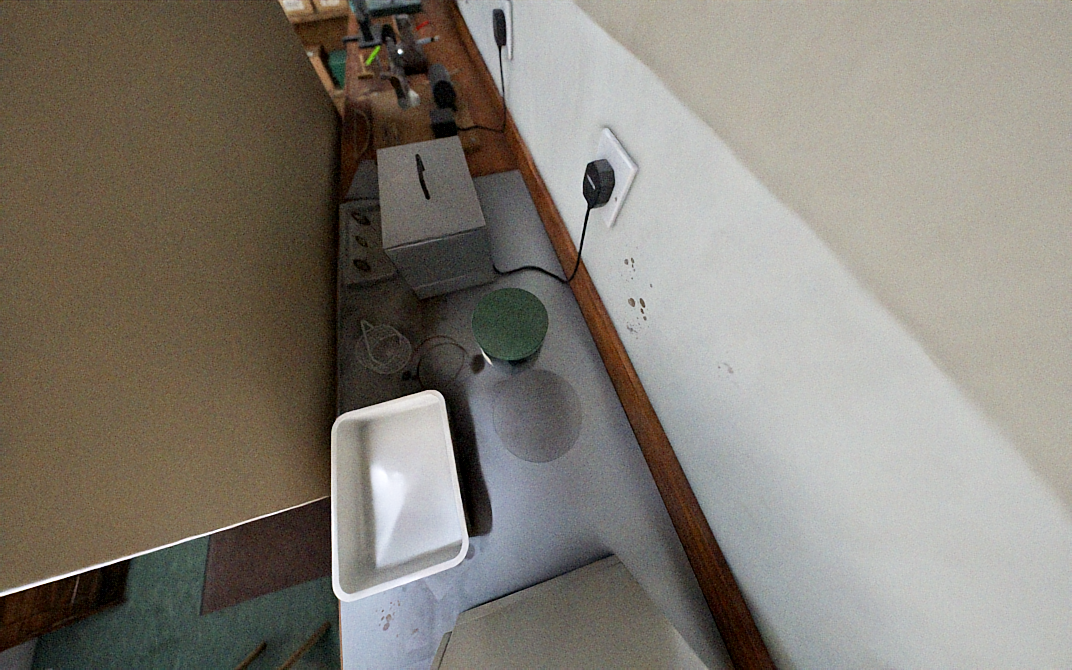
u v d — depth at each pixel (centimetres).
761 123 15.5
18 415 15.1
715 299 22.2
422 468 38.5
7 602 70.7
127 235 23.3
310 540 105.5
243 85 43.9
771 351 18.6
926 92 9.7
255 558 102.3
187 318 26.8
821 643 20.2
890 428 13.4
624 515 36.8
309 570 101.4
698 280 23.4
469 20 87.2
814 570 19.4
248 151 41.7
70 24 21.6
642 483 38.5
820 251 14.4
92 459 17.8
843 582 17.5
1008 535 10.4
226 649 91.0
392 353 46.2
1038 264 8.5
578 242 47.2
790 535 20.8
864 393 14.1
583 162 37.8
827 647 19.8
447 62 94.3
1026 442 9.5
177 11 33.5
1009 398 9.7
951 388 11.1
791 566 21.3
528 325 34.7
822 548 18.4
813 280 15.1
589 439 40.9
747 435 22.5
